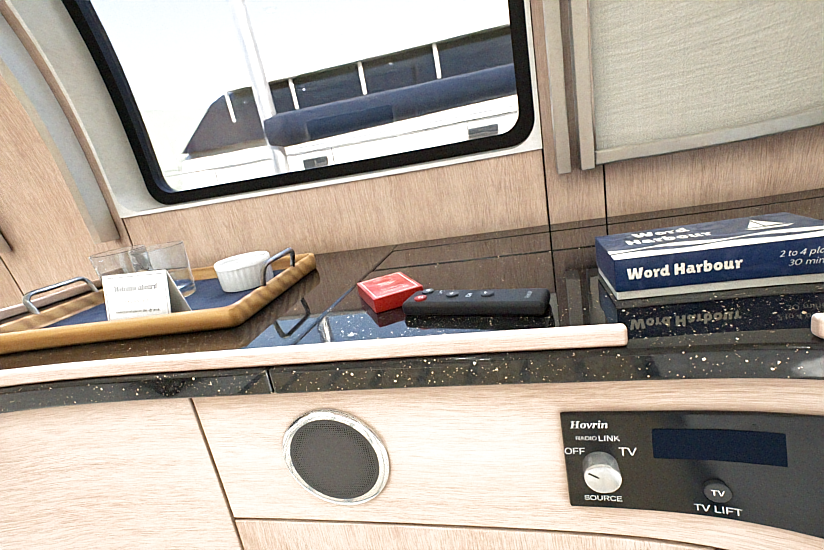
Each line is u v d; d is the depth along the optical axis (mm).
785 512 400
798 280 437
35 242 1144
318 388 453
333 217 954
